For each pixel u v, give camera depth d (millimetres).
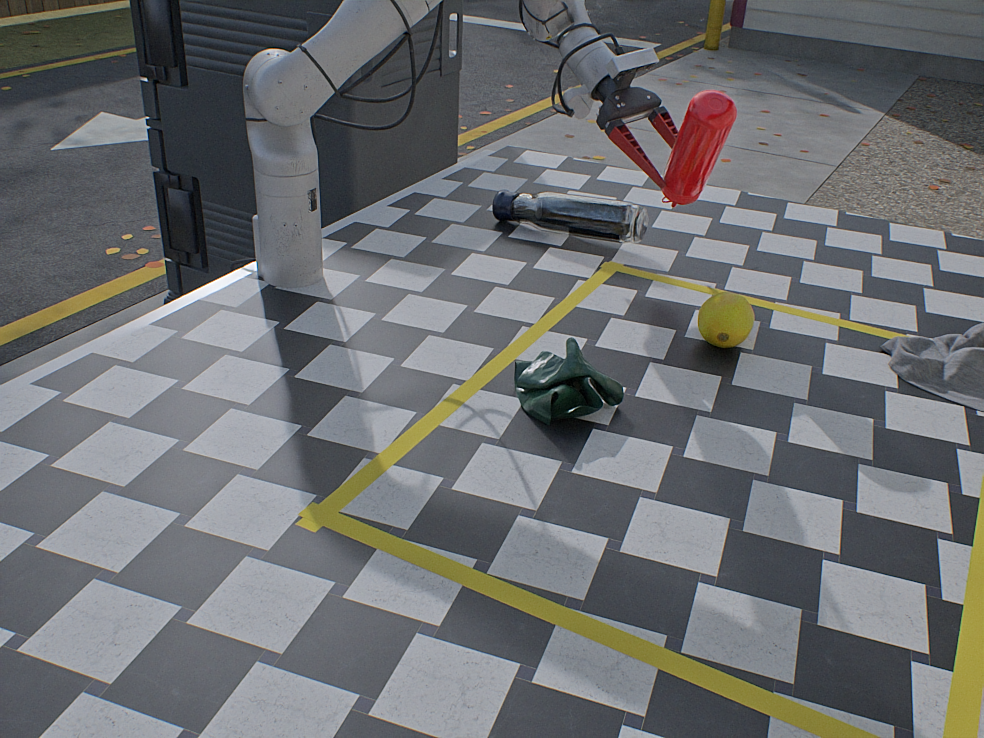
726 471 1056
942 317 1430
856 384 1240
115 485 987
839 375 1259
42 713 733
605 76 1613
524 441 1091
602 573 901
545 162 2019
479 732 736
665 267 1552
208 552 903
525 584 883
